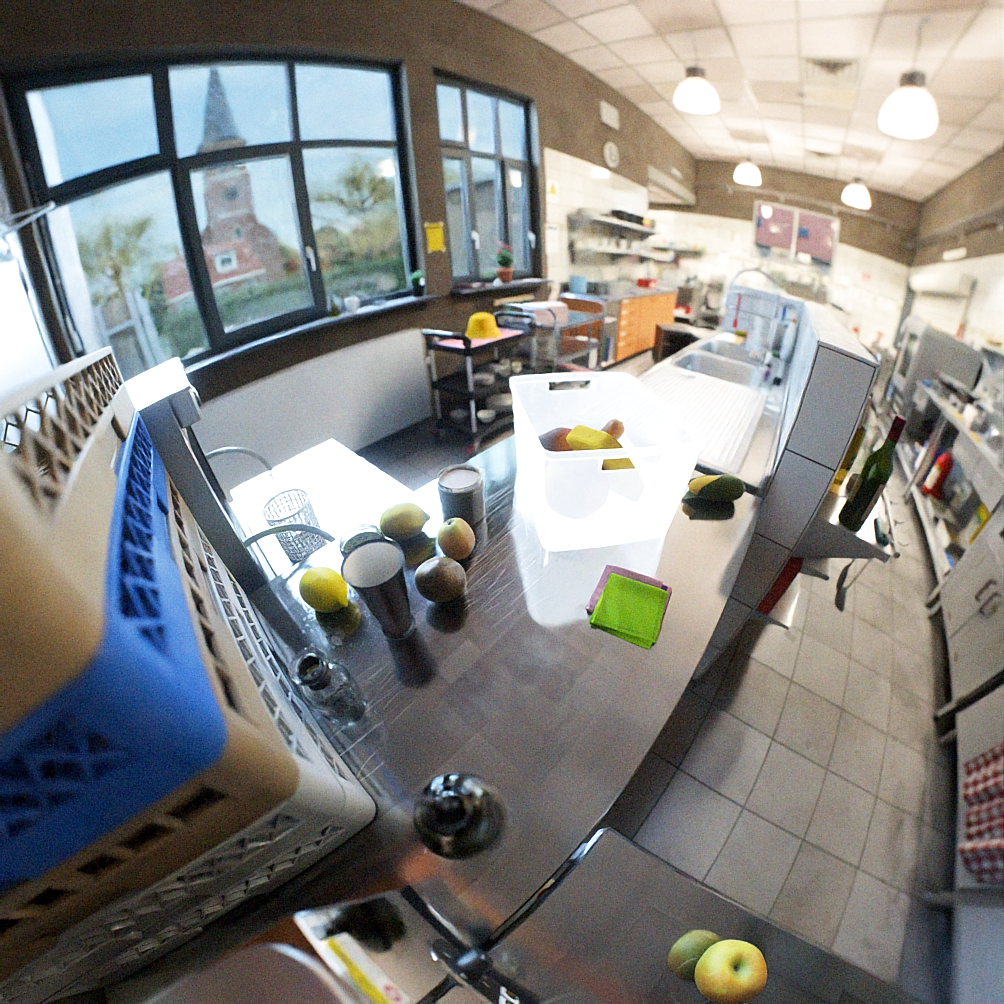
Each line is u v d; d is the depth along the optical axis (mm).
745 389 1262
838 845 539
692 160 4573
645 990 138
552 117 2335
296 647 517
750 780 855
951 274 1447
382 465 2607
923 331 1605
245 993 57
